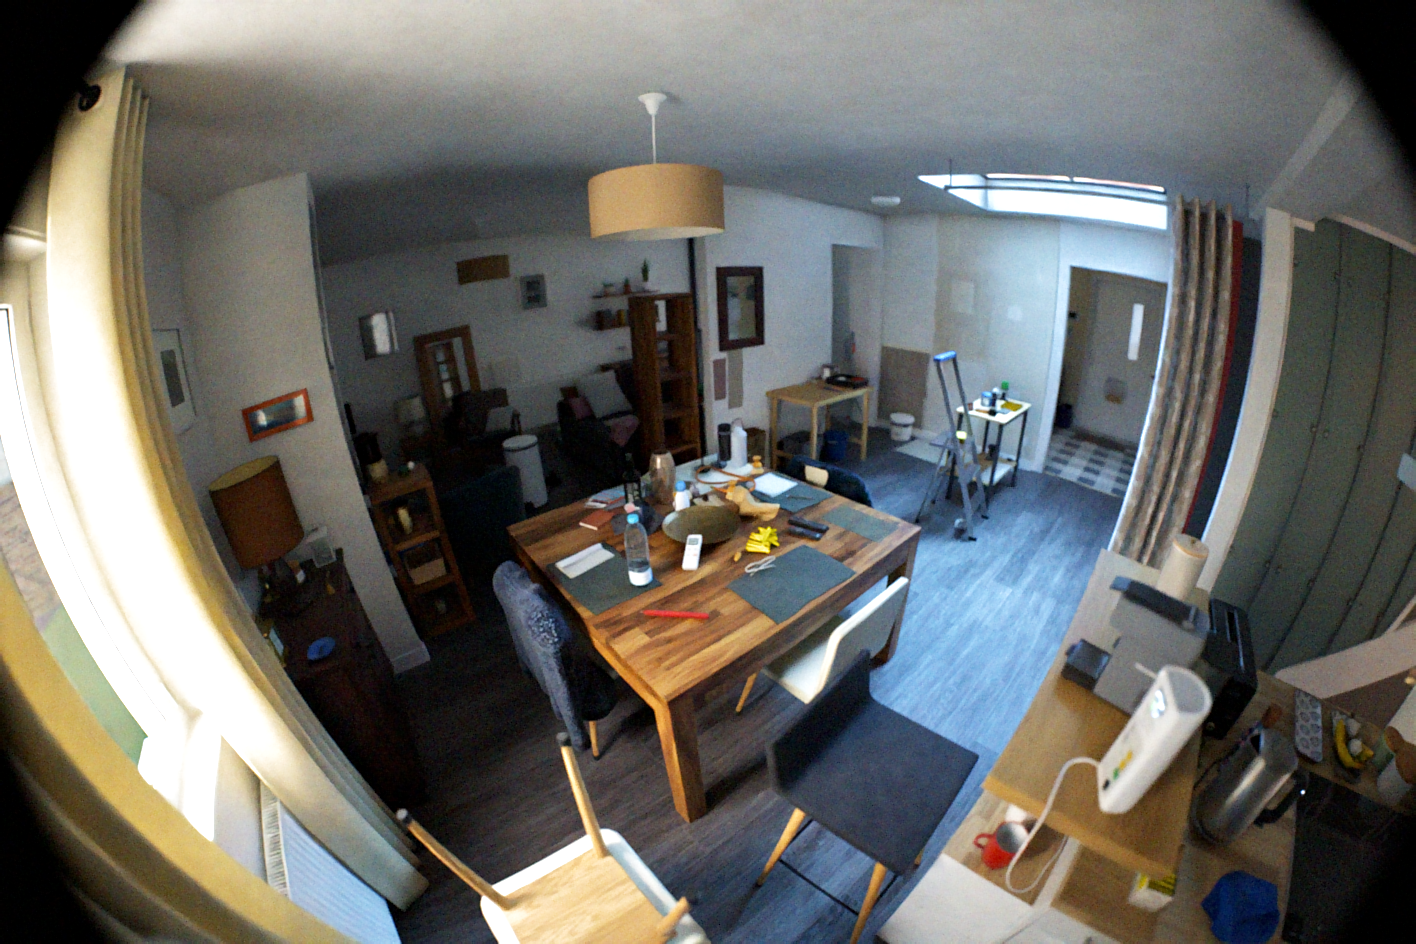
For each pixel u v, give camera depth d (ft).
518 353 18.200
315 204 5.567
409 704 6.666
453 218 10.528
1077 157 5.280
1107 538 10.431
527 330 18.122
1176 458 5.683
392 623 7.060
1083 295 17.002
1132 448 16.619
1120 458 15.557
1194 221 4.214
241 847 1.859
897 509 12.503
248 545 3.751
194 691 1.970
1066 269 11.517
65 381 0.977
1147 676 2.079
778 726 6.563
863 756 3.494
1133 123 3.344
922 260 15.111
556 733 6.439
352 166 4.620
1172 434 5.618
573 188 9.781
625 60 3.633
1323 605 3.799
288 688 3.234
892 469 14.964
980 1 2.106
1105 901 1.595
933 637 8.016
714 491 8.002
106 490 1.378
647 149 7.232
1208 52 1.370
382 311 13.999
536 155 6.635
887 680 7.214
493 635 8.411
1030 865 2.353
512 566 5.620
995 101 4.079
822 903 4.101
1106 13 1.627
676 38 3.250
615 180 4.472
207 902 0.772
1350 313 2.602
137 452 1.571
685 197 4.603
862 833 2.869
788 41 3.341
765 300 13.139
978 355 14.829
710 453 13.857
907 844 2.734
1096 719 2.272
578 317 19.415
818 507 7.354
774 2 2.614
